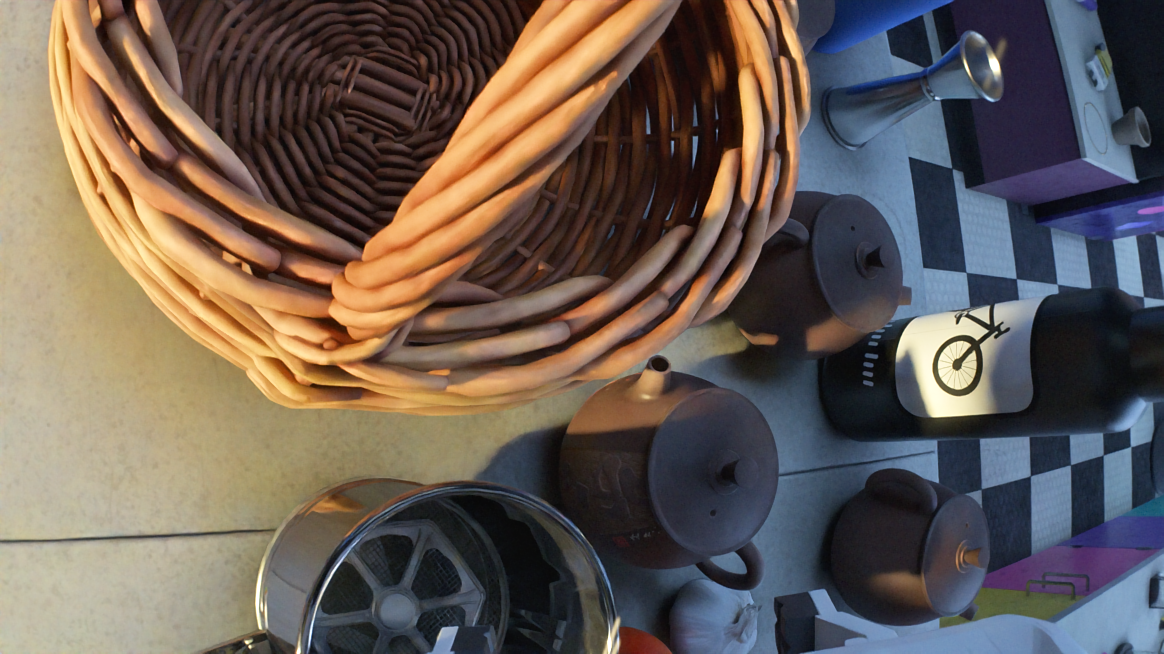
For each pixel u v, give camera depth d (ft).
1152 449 9.224
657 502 1.087
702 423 1.125
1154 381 1.034
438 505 1.123
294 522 0.984
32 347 0.922
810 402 1.598
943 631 0.563
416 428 1.194
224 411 1.055
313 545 0.847
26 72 0.927
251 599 1.046
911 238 1.822
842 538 1.515
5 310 0.905
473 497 0.935
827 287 1.287
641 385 1.154
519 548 1.016
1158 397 1.050
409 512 1.101
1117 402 1.078
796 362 1.587
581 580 0.907
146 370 1.004
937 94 1.497
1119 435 8.653
